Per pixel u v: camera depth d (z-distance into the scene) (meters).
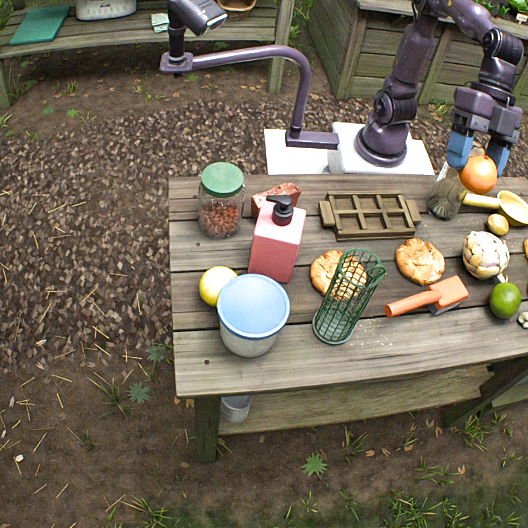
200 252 0.946
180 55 0.856
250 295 0.788
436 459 1.455
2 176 1.965
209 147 2.156
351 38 2.141
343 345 0.862
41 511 1.240
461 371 1.347
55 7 2.196
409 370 0.843
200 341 0.841
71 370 1.523
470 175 0.628
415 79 0.966
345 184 1.083
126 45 2.597
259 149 2.177
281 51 0.942
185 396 0.788
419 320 0.904
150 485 1.344
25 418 1.406
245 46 2.668
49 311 1.635
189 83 2.416
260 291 0.794
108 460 1.371
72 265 1.752
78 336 1.595
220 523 1.298
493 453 1.470
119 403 1.478
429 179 1.124
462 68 2.343
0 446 1.336
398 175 1.119
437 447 1.480
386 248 0.993
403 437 1.497
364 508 1.354
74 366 1.533
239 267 0.936
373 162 1.145
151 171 2.046
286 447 1.456
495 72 0.582
